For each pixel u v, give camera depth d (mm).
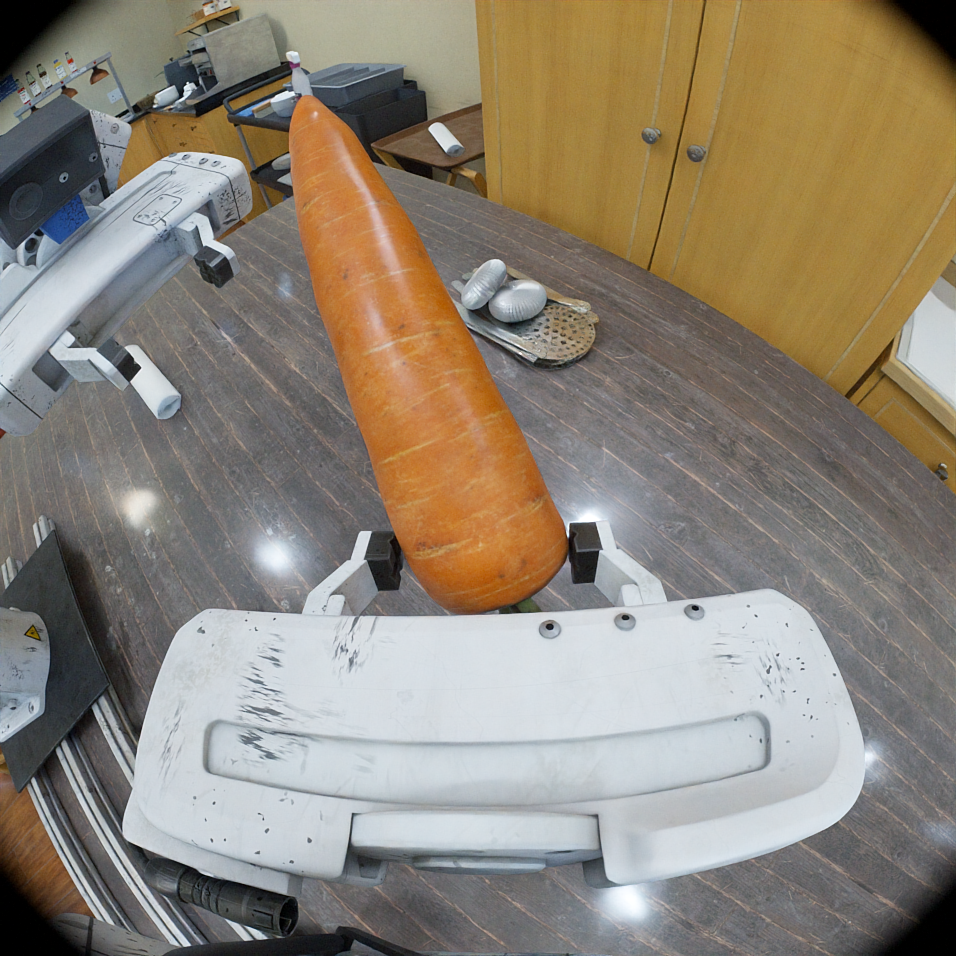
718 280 690
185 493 545
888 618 405
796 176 453
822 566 448
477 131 1140
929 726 330
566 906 306
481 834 64
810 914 254
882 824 287
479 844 62
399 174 926
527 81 634
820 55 296
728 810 64
